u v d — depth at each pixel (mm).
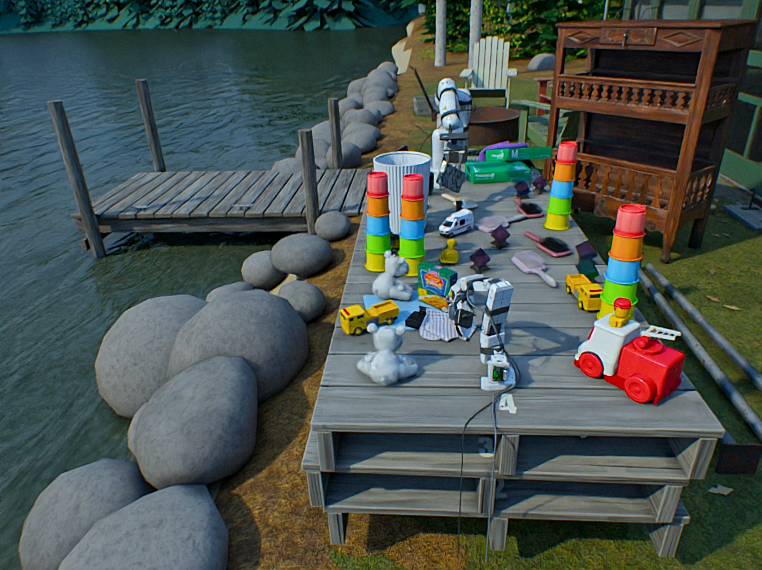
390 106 7836
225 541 1564
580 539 1591
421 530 1637
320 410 1316
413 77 11459
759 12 4138
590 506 1402
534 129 5105
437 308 1711
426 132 6607
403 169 2120
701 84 2729
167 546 1494
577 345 1518
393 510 1425
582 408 1285
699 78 2725
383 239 1933
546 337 1560
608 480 1303
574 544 1577
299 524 1674
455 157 3240
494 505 1416
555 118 3444
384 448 1404
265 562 1564
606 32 3012
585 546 1570
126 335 2582
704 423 1225
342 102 8997
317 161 5963
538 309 1701
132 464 2024
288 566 1550
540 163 5176
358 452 1395
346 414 1299
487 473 1327
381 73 10166
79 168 4089
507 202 2599
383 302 1663
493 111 6549
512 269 1958
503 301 1314
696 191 3075
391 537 1620
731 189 4294
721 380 2135
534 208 2421
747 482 1751
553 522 1646
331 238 3748
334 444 1324
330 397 1358
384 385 1389
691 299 2797
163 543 1502
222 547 1544
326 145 6346
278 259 3297
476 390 1360
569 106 3337
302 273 3291
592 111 3228
